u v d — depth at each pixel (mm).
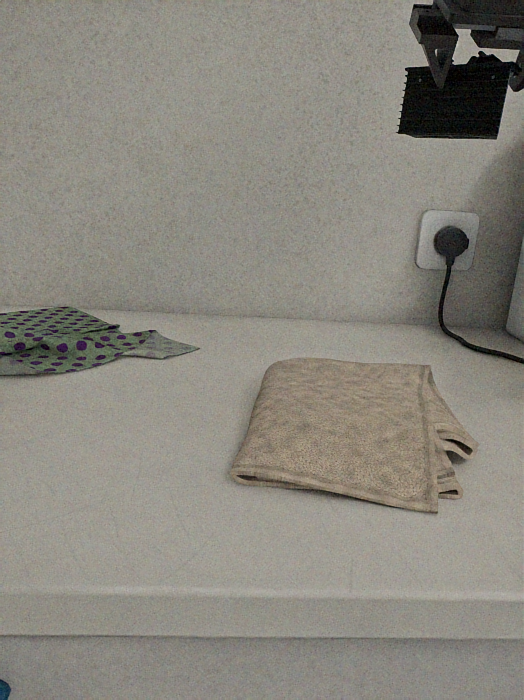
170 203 782
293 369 519
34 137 749
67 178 766
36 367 570
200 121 754
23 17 709
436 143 779
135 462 405
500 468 432
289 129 763
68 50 722
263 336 732
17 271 797
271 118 758
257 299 827
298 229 802
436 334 797
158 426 463
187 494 370
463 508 376
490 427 504
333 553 322
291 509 362
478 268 832
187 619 292
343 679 334
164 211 785
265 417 441
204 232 796
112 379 556
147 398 516
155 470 397
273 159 773
